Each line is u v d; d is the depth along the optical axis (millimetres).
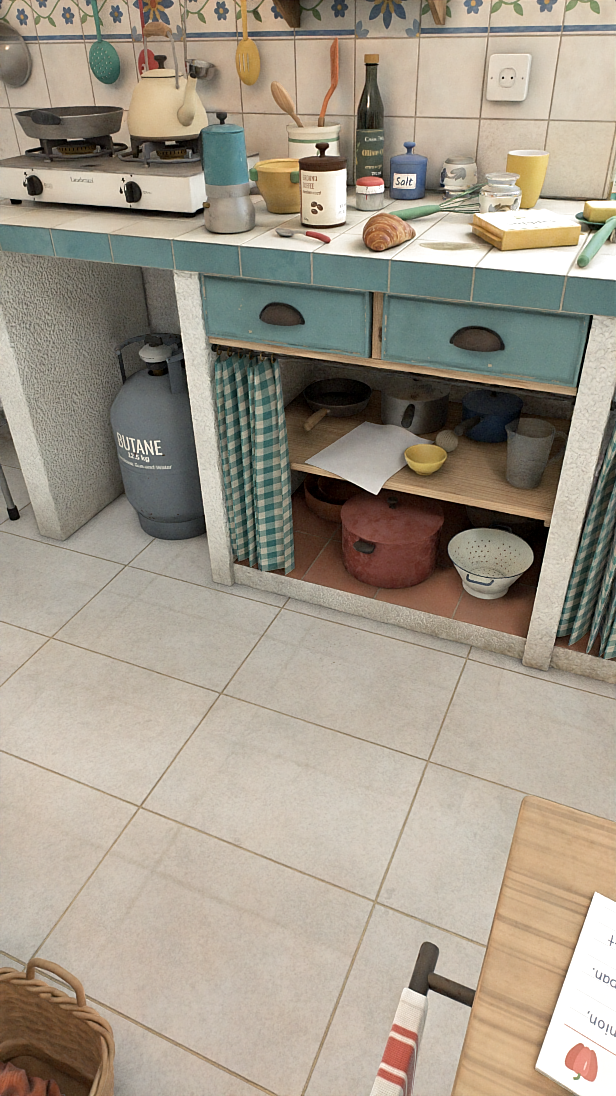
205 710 1675
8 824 1447
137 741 1607
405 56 1680
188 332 1626
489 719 1635
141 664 1798
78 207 1756
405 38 1662
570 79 1580
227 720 1649
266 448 1724
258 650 1830
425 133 1751
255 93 1857
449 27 1616
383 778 1515
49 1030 1049
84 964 1229
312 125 1804
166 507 2123
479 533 1929
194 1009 1169
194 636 1876
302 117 1843
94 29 1932
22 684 1753
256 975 1209
